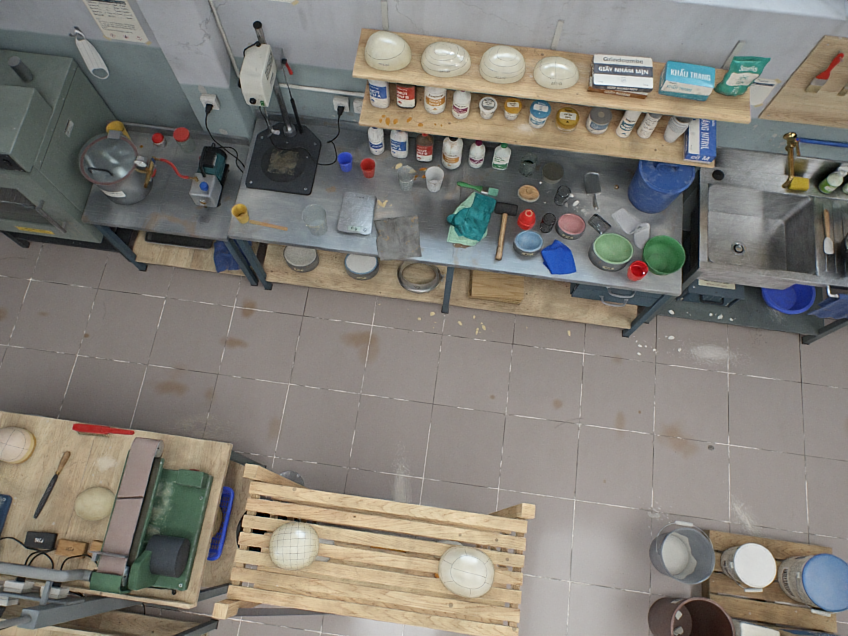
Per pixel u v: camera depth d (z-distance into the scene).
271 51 2.793
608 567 3.546
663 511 3.638
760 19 2.453
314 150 3.402
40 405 3.808
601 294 3.405
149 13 2.698
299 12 2.741
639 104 2.640
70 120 3.236
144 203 3.416
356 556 2.051
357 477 3.688
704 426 3.786
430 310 4.000
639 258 3.243
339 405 3.815
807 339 3.894
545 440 3.757
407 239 3.250
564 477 3.693
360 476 3.689
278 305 4.006
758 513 3.637
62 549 2.778
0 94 2.934
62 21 3.001
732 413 3.811
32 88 2.945
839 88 2.707
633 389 3.852
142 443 2.619
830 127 2.962
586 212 3.322
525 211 3.213
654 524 3.616
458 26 2.692
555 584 3.517
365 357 3.906
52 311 3.988
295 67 3.077
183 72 3.034
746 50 2.604
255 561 2.046
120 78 3.348
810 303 3.727
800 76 2.674
